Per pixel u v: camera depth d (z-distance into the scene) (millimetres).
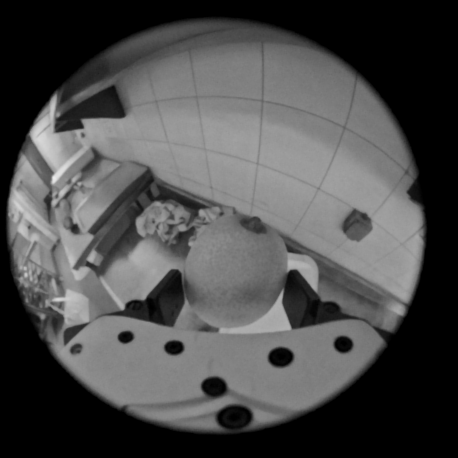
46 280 1059
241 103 298
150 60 214
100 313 1311
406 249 212
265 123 313
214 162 535
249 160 442
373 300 440
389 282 339
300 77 168
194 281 84
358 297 481
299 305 69
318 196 383
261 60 174
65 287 1474
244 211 671
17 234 1519
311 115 227
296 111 242
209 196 738
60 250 1868
